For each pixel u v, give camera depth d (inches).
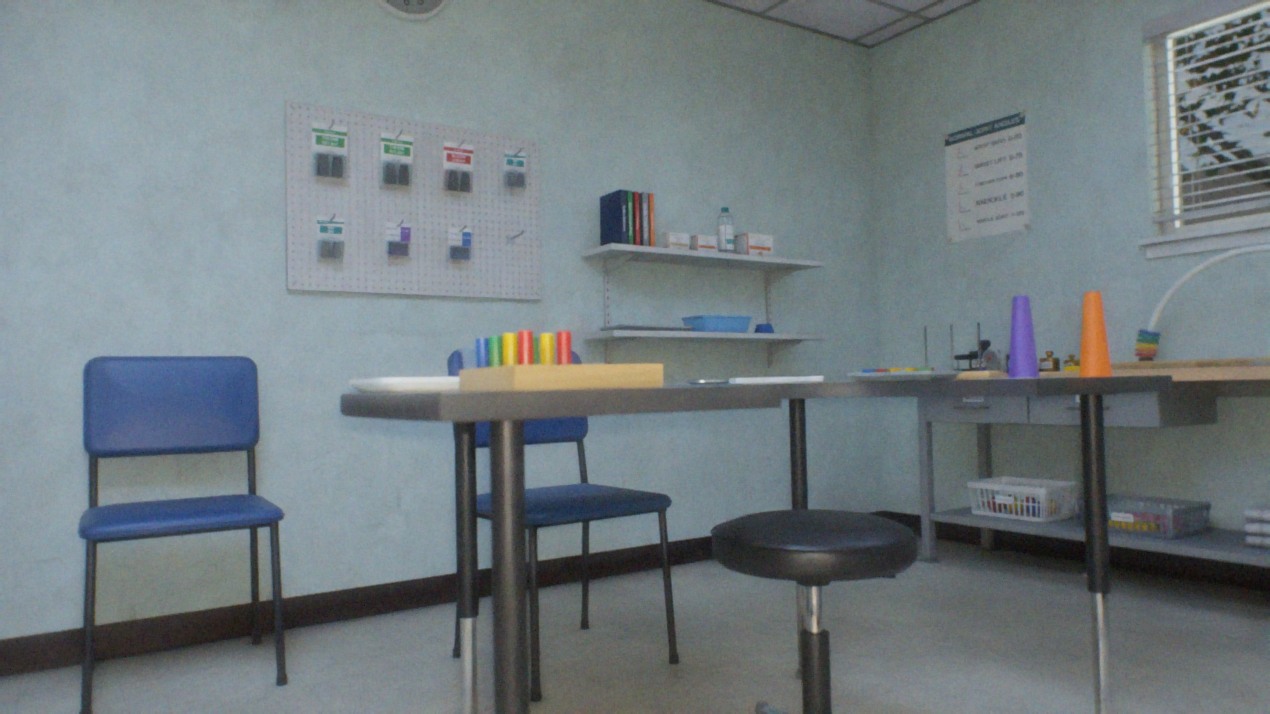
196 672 91.19
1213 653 89.82
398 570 115.19
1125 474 130.16
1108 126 132.18
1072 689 80.41
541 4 130.57
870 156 170.10
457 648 94.20
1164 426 109.15
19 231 93.74
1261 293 115.35
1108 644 68.88
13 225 93.47
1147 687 80.48
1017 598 114.05
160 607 99.73
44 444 94.24
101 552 96.76
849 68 167.74
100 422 92.81
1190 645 92.64
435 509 118.34
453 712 78.19
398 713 78.25
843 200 165.37
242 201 106.29
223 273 104.79
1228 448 118.65
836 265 163.62
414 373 117.45
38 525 93.66
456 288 120.27
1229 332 118.52
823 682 59.13
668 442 140.43
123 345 98.71
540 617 110.00
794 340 147.65
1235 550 103.44
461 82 122.90
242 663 93.90
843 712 76.08
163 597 99.94
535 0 130.03
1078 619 103.53
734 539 57.02
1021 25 144.14
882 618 105.92
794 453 85.71
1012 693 79.74
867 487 165.95
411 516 116.45
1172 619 102.63
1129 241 129.61
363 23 115.45
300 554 108.42
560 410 38.52
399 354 116.41
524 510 41.16
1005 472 146.73
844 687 82.30
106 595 96.86
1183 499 123.42
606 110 136.30
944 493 156.89
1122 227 130.46
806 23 159.05
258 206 107.29
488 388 43.66
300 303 109.60
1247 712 74.02
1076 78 136.34
